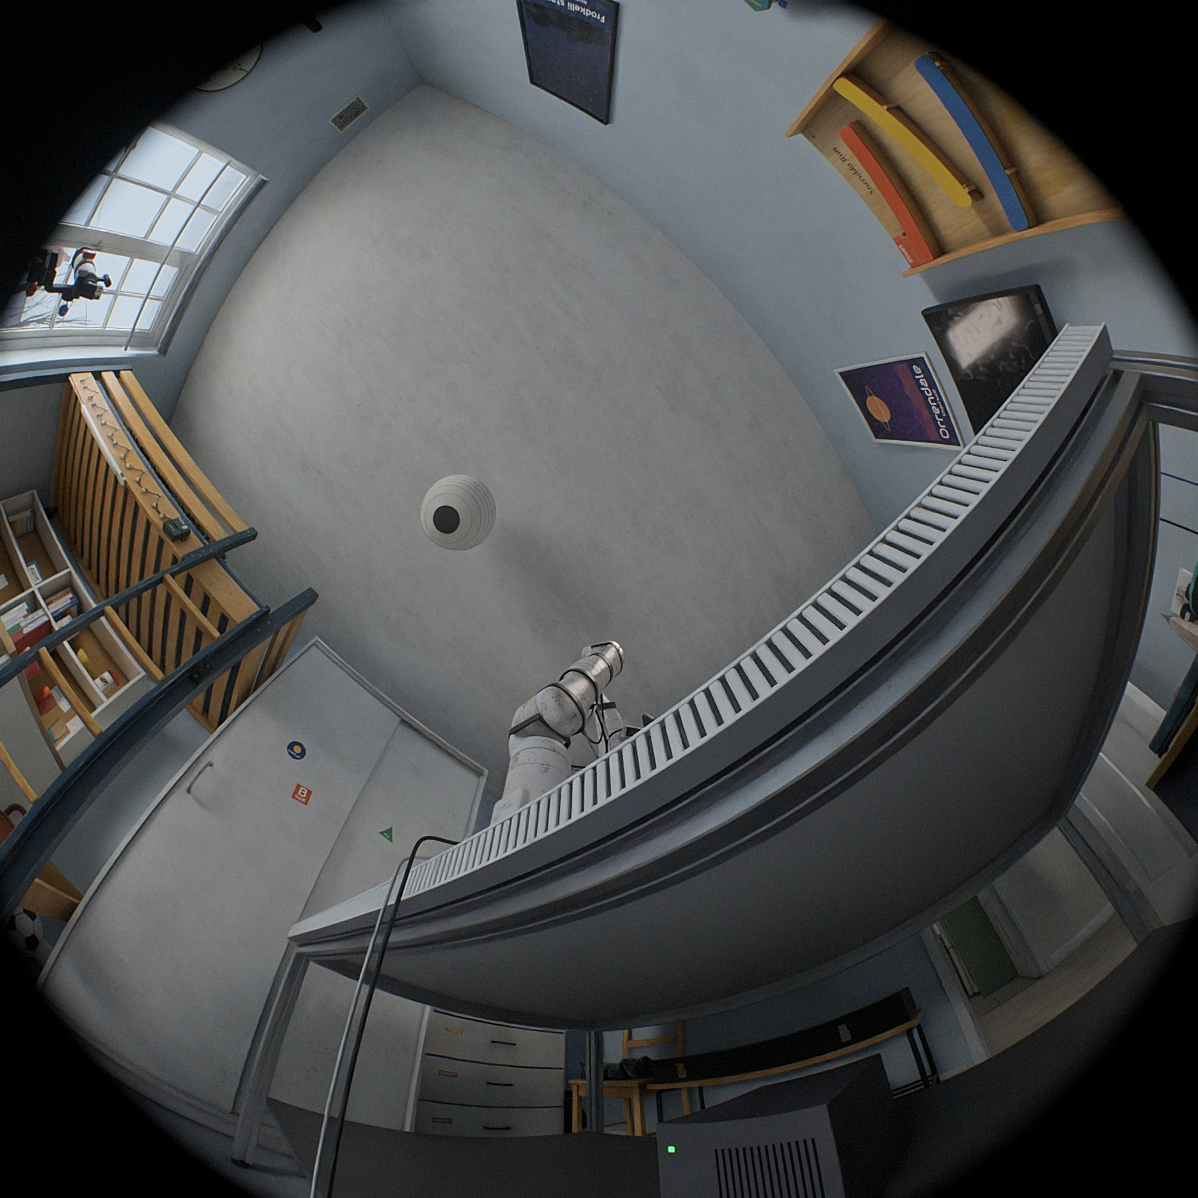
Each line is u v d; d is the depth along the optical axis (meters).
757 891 0.348
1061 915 0.738
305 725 1.281
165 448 1.359
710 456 1.654
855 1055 0.630
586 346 1.420
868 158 0.256
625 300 1.317
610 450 1.643
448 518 1.653
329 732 1.364
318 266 1.071
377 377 1.417
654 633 2.074
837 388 1.206
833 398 1.287
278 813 0.955
